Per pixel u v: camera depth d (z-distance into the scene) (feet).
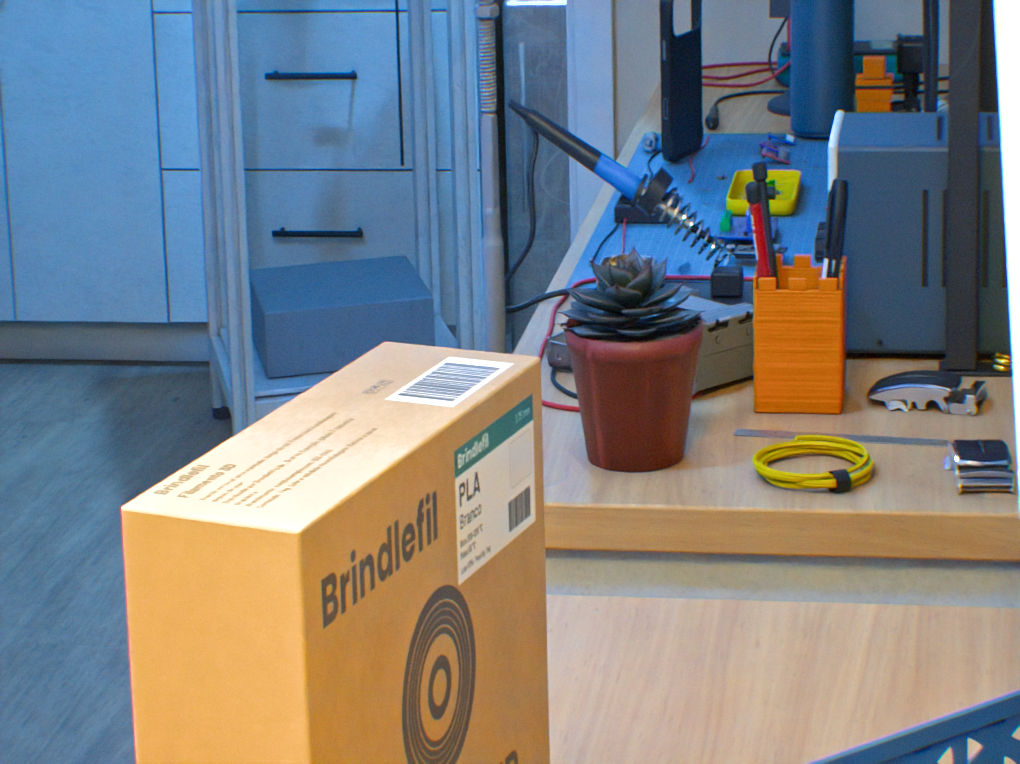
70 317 18.120
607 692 4.553
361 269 16.609
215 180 16.691
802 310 6.842
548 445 6.739
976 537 6.195
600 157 7.713
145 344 18.286
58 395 17.635
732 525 6.284
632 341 6.530
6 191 18.005
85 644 13.650
